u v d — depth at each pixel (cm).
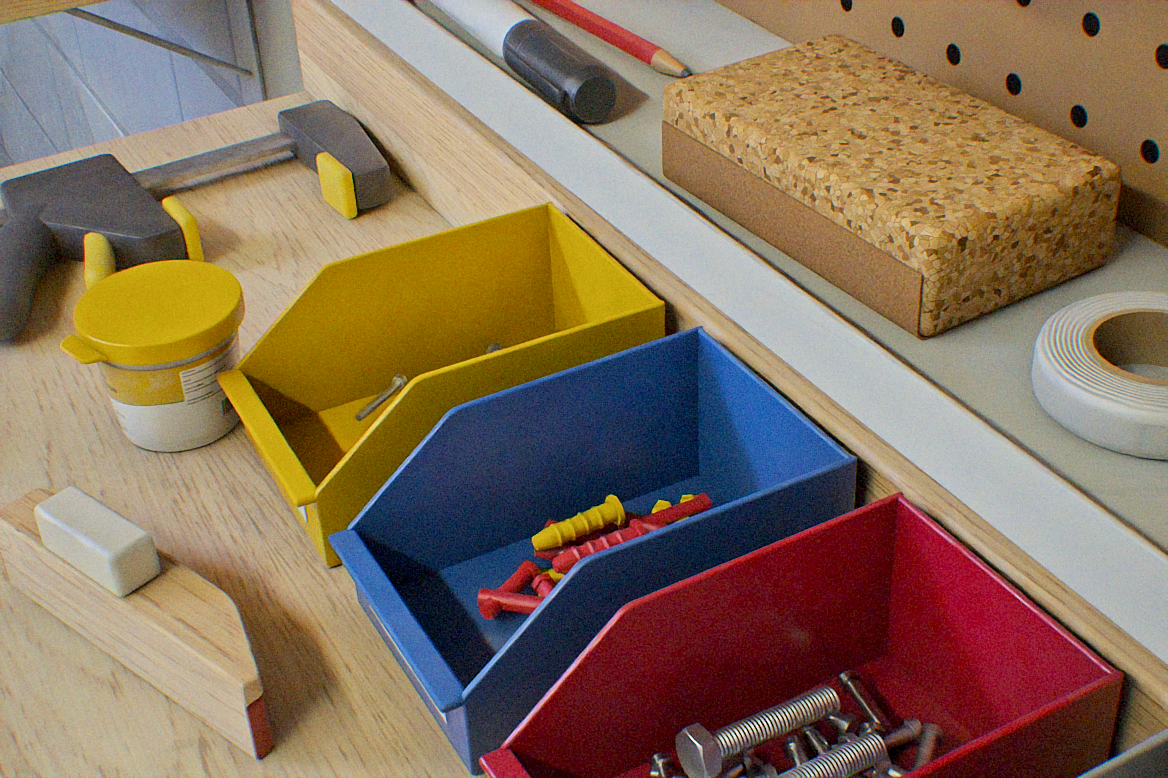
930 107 43.3
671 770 54.5
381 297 73.1
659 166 47.7
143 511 69.8
